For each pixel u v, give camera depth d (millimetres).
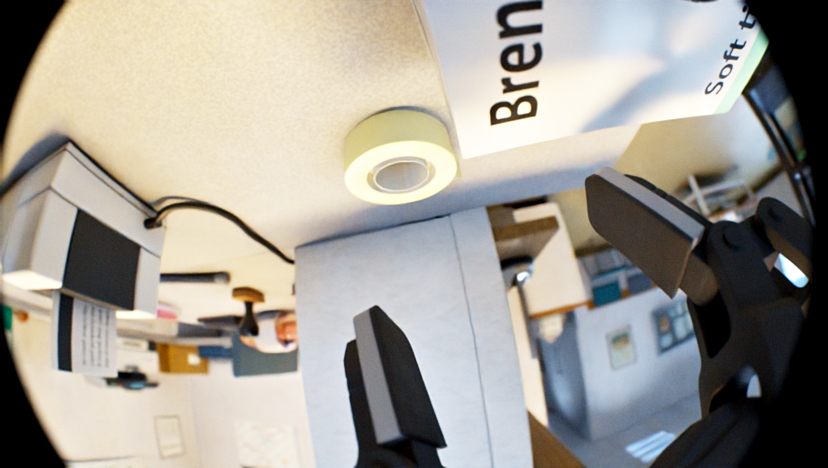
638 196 58
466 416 186
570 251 1763
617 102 65
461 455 176
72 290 81
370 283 236
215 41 77
